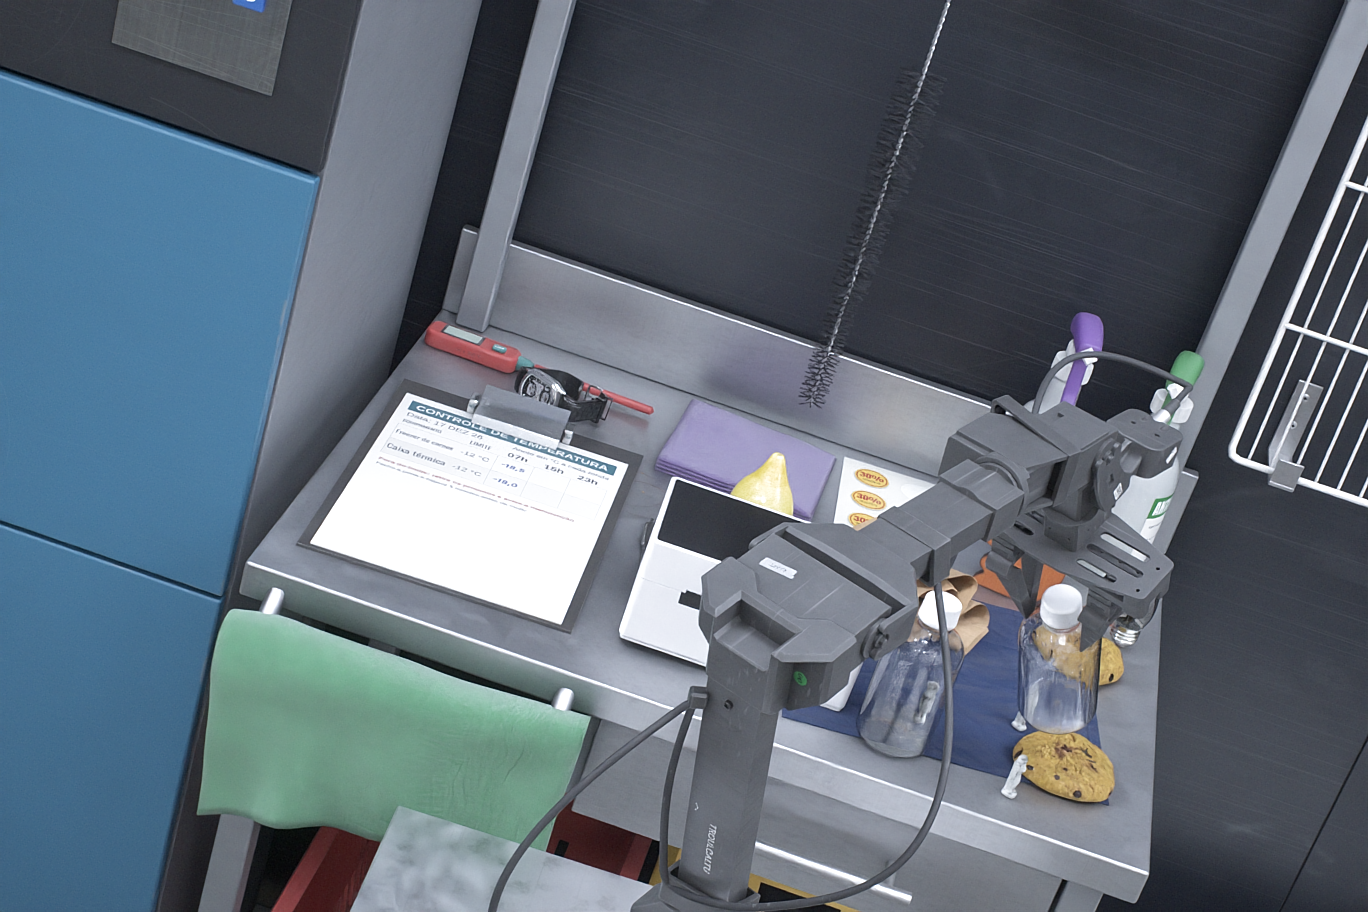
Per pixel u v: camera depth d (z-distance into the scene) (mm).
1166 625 2431
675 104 2293
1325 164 2203
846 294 2246
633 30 2270
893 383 2353
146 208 1932
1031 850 1905
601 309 2377
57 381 2016
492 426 2214
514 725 1895
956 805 1903
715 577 1431
